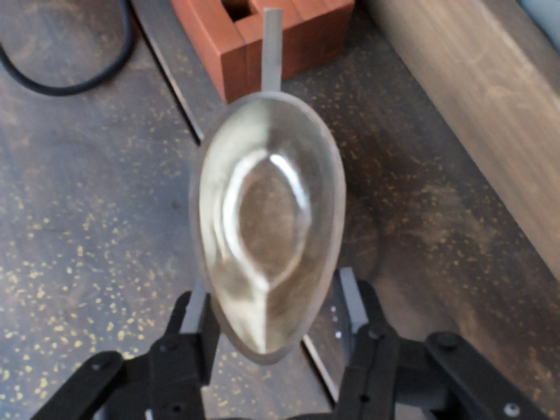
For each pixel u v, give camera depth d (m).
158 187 0.232
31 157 0.235
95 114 0.245
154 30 0.265
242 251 0.209
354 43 0.267
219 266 0.184
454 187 0.239
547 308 0.220
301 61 0.246
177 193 0.232
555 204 0.201
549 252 0.219
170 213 0.228
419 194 0.237
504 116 0.207
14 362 0.202
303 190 0.217
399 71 0.262
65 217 0.225
